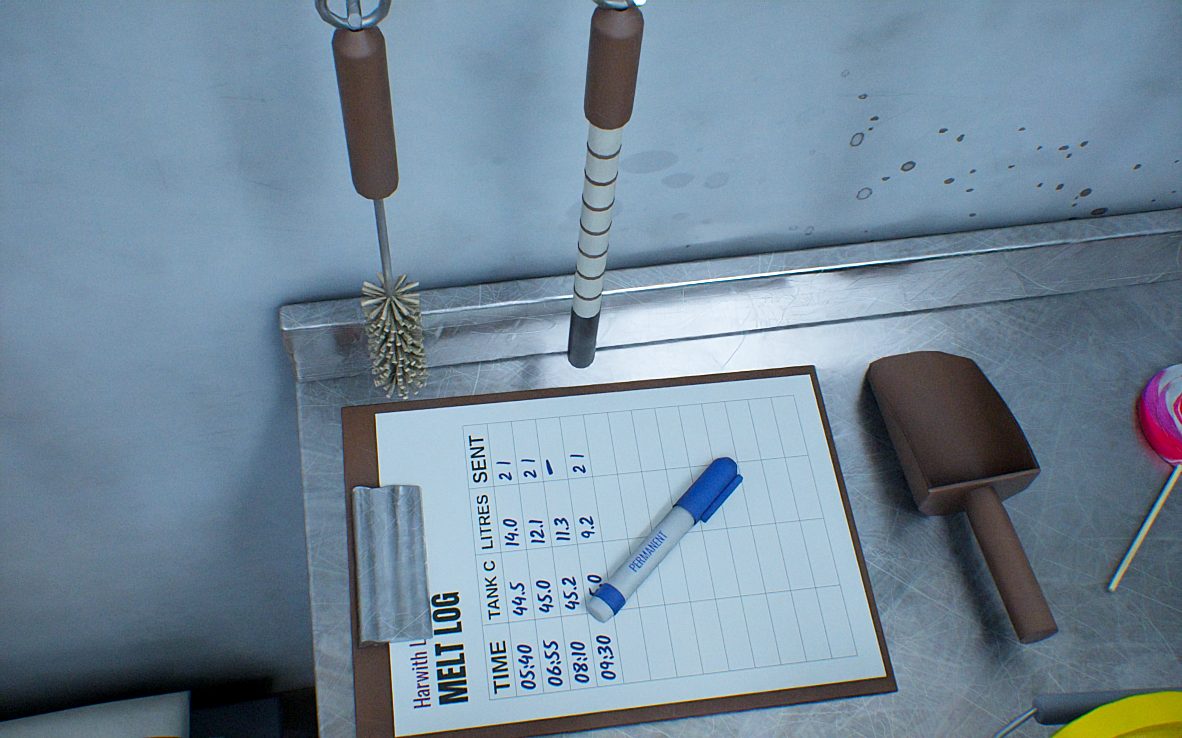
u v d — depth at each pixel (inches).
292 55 25.33
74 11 23.46
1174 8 28.79
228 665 54.51
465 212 30.62
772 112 29.44
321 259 31.21
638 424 34.05
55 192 27.51
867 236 34.61
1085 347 36.48
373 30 21.34
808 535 32.77
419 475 32.87
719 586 31.91
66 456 37.15
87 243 29.15
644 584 31.80
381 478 32.76
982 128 31.37
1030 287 36.62
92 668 52.01
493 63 26.50
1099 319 37.01
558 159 29.53
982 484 32.12
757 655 31.08
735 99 28.82
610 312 33.79
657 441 33.83
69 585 44.78
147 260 30.06
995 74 29.67
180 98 25.79
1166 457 34.62
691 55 27.34
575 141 29.09
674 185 31.15
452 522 32.28
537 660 30.65
